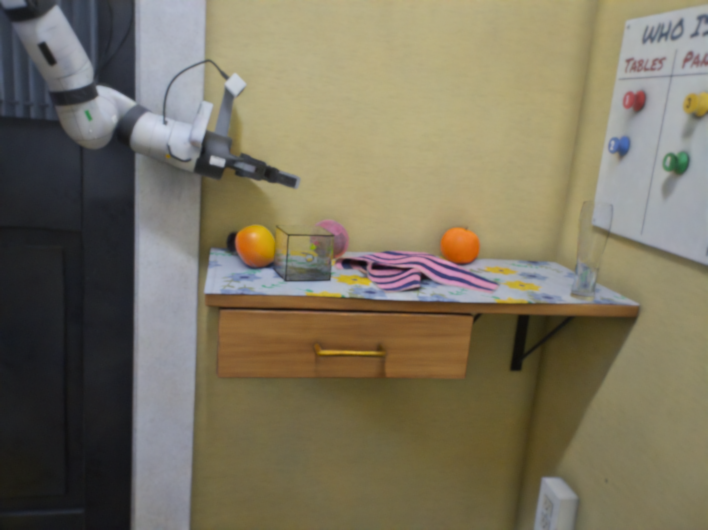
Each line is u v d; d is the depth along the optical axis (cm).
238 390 130.9
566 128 130.6
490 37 123.4
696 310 96.3
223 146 107.4
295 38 117.0
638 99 108.9
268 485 137.2
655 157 105.5
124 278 131.4
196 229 119.8
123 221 128.7
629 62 113.4
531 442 144.4
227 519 137.3
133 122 104.3
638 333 109.2
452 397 140.4
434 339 103.3
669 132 102.5
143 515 131.4
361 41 119.3
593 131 124.9
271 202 123.2
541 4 123.8
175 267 120.8
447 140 126.6
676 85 101.4
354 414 137.0
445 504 146.5
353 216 126.8
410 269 112.0
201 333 126.7
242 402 131.7
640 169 109.1
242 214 122.7
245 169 105.4
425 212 129.3
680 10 101.4
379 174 125.8
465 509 147.8
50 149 123.2
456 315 103.2
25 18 90.7
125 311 133.0
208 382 129.4
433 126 125.5
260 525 139.1
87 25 118.6
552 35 125.6
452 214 130.5
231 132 118.8
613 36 119.9
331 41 118.3
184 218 119.0
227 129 109.0
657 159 105.0
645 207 107.4
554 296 109.1
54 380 134.3
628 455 110.7
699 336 95.6
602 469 117.9
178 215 118.6
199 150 106.3
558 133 130.5
